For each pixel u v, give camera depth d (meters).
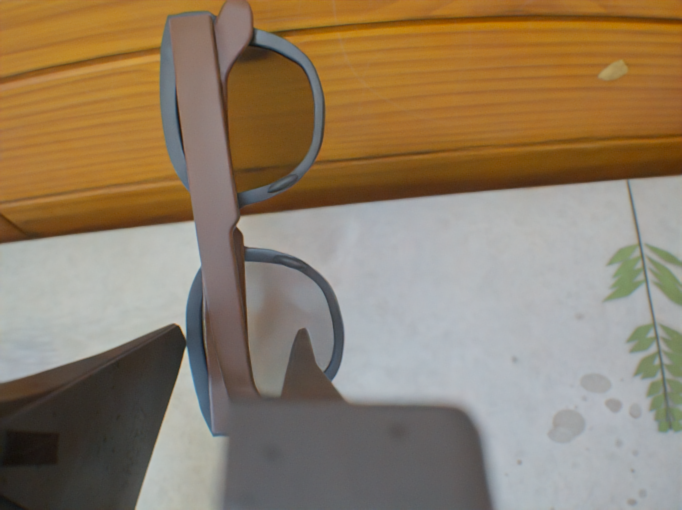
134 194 0.276
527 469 0.204
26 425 0.072
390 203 0.271
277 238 0.264
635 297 0.238
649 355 0.222
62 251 0.267
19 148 0.223
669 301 0.236
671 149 0.280
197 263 0.259
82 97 0.198
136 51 0.184
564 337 0.231
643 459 0.201
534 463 0.205
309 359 0.110
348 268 0.254
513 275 0.248
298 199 0.301
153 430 0.126
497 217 0.264
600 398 0.216
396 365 0.230
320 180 0.283
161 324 0.244
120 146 0.233
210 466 0.212
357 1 0.170
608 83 0.220
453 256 0.254
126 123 0.218
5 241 0.310
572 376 0.222
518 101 0.230
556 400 0.218
